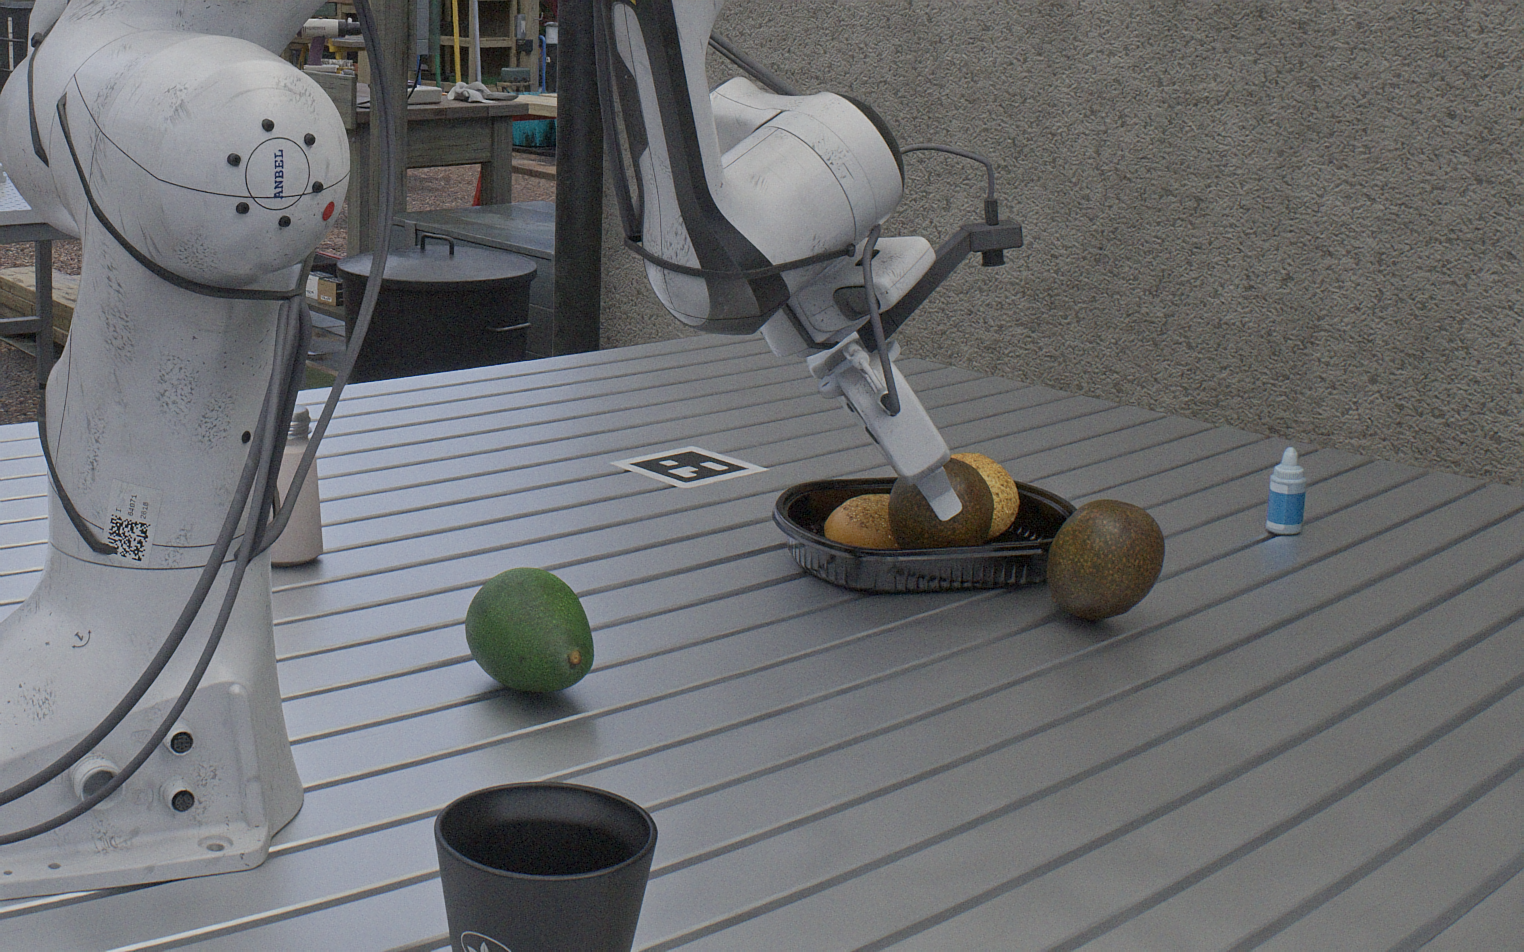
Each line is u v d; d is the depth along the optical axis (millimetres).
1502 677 977
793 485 1494
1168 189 1853
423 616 1193
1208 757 917
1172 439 1589
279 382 801
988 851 832
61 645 858
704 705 1035
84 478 867
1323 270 1692
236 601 877
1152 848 819
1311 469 1457
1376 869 786
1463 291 1560
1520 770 850
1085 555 1104
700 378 1887
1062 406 1721
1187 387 1827
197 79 804
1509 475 1510
